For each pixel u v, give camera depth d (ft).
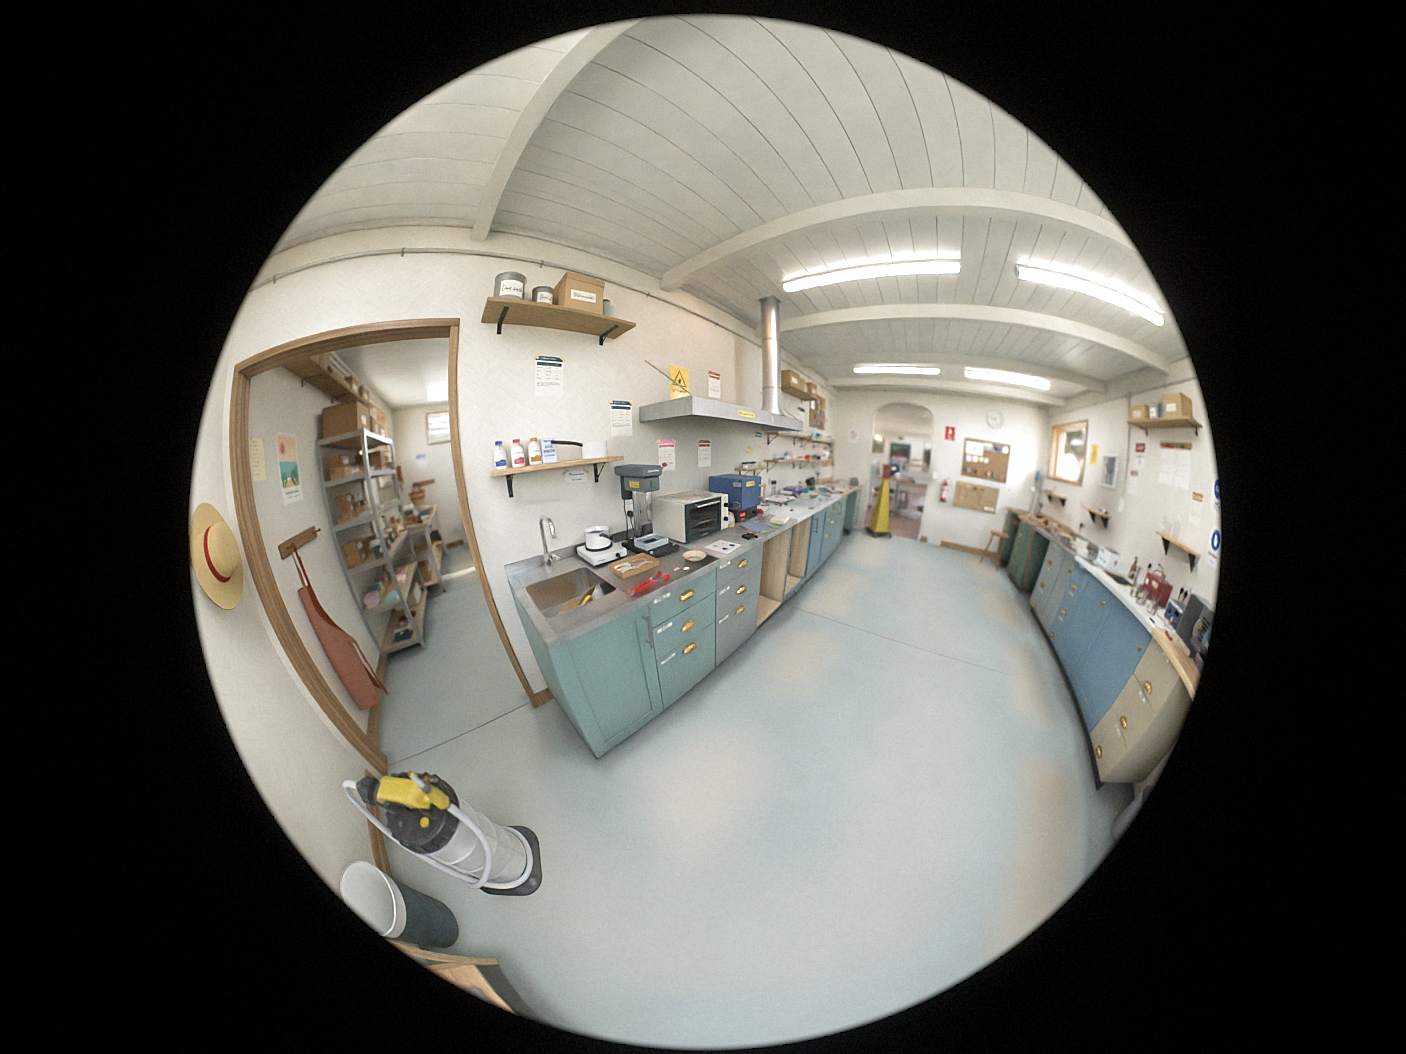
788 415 10.051
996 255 1.612
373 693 2.475
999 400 8.404
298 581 1.500
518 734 3.659
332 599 2.522
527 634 3.855
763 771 3.400
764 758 3.633
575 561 4.401
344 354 2.574
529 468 3.324
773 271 4.285
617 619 3.243
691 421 6.252
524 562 3.933
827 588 9.096
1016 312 2.600
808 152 1.251
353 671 2.197
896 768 2.954
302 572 1.660
